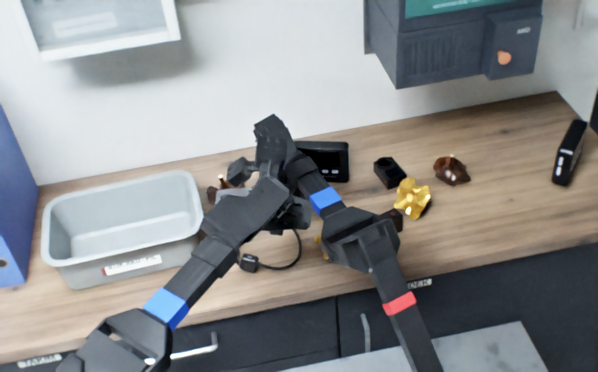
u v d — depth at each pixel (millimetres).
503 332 1306
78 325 1234
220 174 1522
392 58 1301
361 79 1531
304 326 1334
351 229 1103
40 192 1527
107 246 1377
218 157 1568
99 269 1263
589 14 1523
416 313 1031
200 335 1292
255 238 1362
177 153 1566
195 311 1236
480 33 1274
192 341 1299
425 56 1280
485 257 1285
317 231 1362
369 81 1539
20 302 1287
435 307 1376
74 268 1243
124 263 1268
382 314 1357
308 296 1260
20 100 1405
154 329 812
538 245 1292
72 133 1479
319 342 1377
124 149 1531
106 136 1500
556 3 1500
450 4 1220
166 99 1469
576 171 1431
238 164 1321
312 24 1420
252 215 916
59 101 1423
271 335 1333
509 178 1432
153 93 1453
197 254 886
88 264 1245
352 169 1497
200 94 1477
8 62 1347
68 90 1411
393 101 1587
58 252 1295
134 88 1437
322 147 1413
